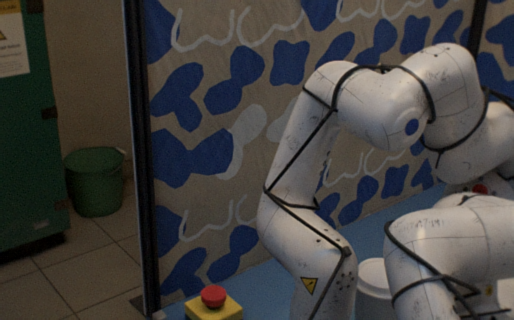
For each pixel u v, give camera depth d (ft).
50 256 8.394
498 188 2.730
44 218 8.090
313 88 2.532
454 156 2.529
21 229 7.938
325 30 3.470
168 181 3.158
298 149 2.629
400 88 2.249
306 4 3.310
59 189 8.074
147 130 2.886
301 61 3.440
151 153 2.948
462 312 2.281
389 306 3.024
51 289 7.754
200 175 3.279
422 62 2.303
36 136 7.607
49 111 7.585
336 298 2.437
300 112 2.588
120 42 9.488
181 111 3.049
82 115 9.532
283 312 3.447
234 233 3.607
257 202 3.634
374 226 4.282
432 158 2.625
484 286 2.278
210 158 3.280
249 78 3.247
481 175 2.760
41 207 8.004
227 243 3.600
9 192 7.651
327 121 2.545
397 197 4.565
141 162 2.932
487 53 4.367
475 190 2.724
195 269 3.513
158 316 3.310
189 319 3.240
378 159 4.240
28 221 7.960
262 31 3.187
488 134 2.519
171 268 3.393
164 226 3.251
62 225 8.299
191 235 3.397
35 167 7.748
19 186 7.706
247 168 3.480
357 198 4.252
